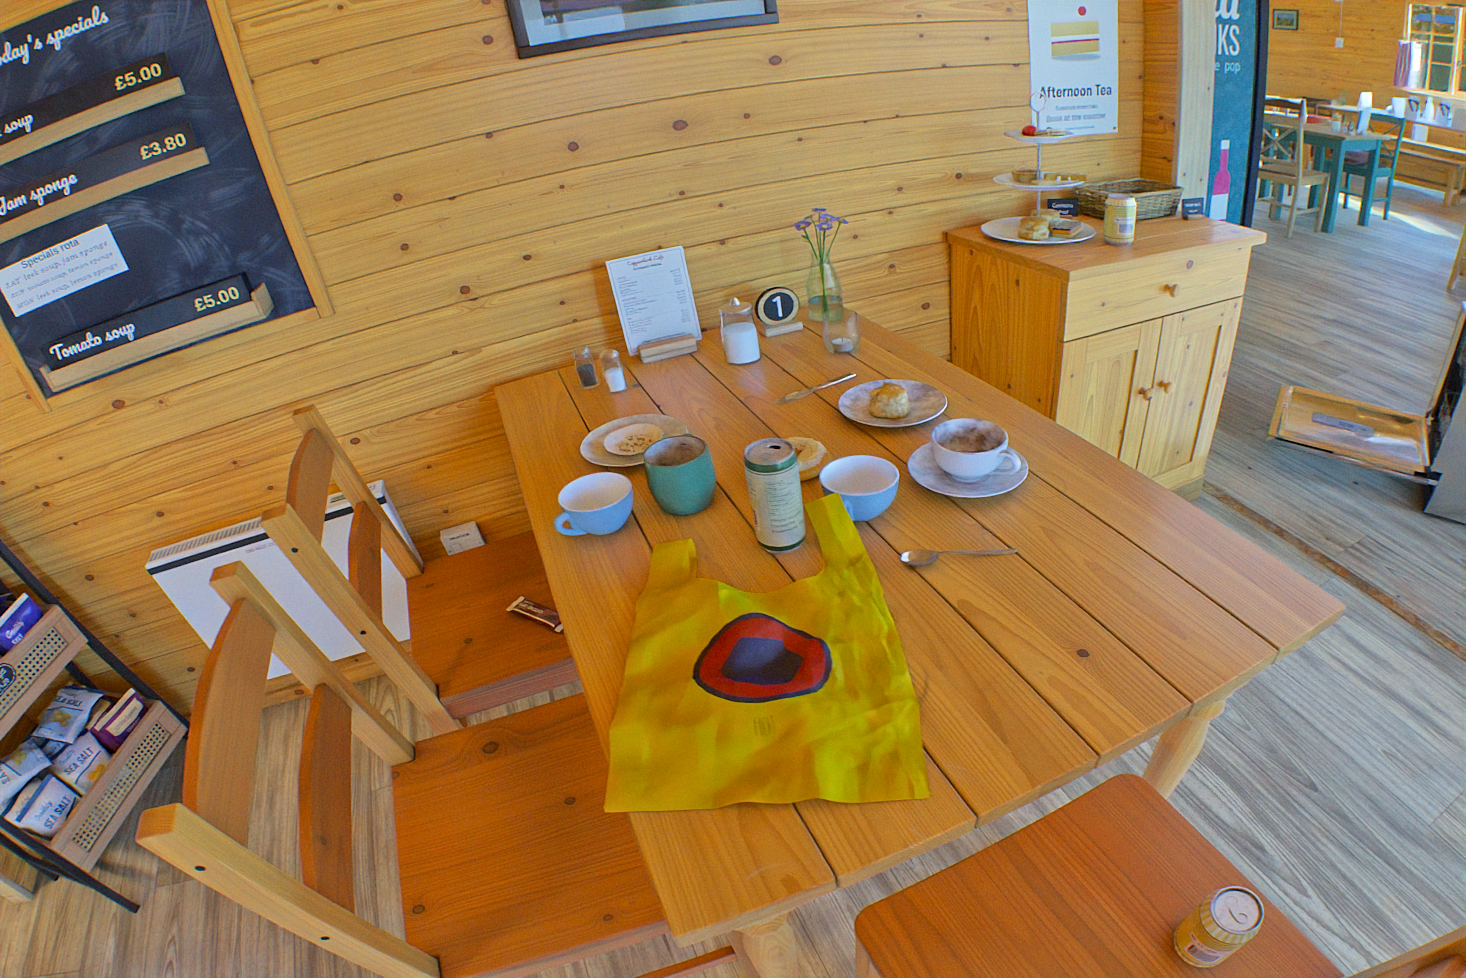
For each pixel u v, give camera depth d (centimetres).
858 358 131.6
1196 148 156.9
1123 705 60.0
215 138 105.1
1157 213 158.1
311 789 71.5
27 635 116.4
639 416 119.6
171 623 151.6
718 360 139.2
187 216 110.2
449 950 74.2
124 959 109.1
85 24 85.6
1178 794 118.6
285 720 168.0
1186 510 81.6
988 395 113.1
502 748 101.3
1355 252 365.7
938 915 71.5
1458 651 125.9
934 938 69.2
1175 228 150.2
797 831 55.4
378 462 150.1
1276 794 112.7
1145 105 161.5
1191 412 171.6
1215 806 114.3
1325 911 90.8
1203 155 158.8
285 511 87.4
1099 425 160.9
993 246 148.7
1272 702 130.3
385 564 153.1
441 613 130.0
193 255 114.1
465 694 112.7
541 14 113.0
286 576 146.2
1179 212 162.8
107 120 93.9
